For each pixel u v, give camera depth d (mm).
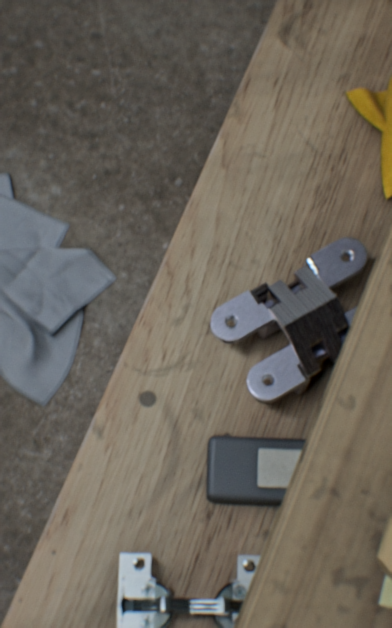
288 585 299
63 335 1814
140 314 885
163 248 1856
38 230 1860
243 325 840
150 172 1891
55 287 1828
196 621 823
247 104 932
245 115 930
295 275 860
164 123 1915
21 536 1731
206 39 1958
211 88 1933
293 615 297
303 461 309
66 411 1783
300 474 308
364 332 318
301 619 297
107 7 1973
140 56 1948
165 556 835
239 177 915
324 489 306
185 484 849
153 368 873
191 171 1892
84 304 1823
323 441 310
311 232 903
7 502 1744
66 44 1953
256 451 842
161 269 894
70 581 830
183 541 838
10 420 1778
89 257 1842
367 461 308
